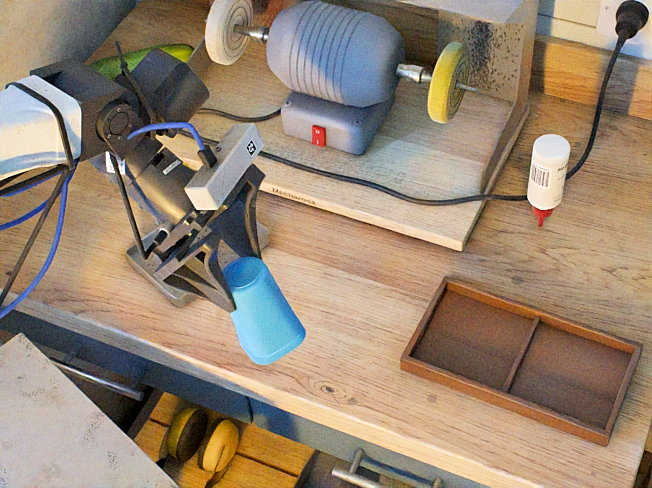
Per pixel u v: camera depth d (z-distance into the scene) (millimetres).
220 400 1329
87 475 1077
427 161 1374
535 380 1167
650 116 1430
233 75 1503
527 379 1168
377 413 1156
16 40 1477
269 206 1364
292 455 1951
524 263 1284
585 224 1320
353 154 1388
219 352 1218
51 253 868
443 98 1261
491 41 1381
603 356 1183
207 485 1870
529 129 1436
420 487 1270
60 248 1333
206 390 1326
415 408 1158
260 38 1370
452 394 1167
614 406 1123
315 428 1275
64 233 1350
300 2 1339
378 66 1284
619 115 1446
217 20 1345
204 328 1241
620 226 1315
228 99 1470
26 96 848
